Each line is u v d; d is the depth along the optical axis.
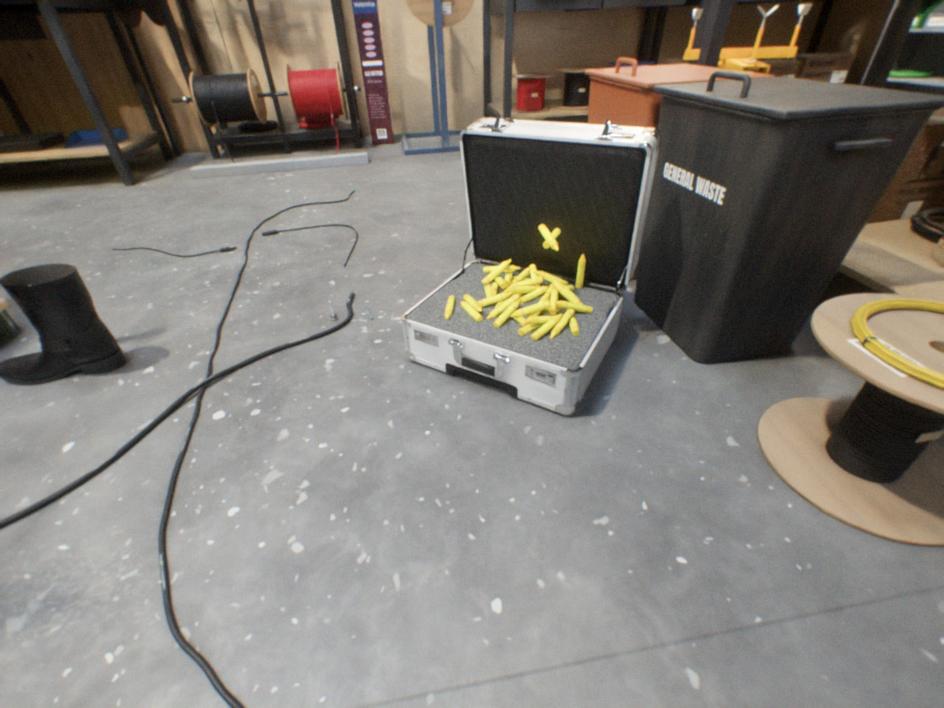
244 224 1.928
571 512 0.752
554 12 3.124
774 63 3.009
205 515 0.772
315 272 1.525
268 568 0.692
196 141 3.098
